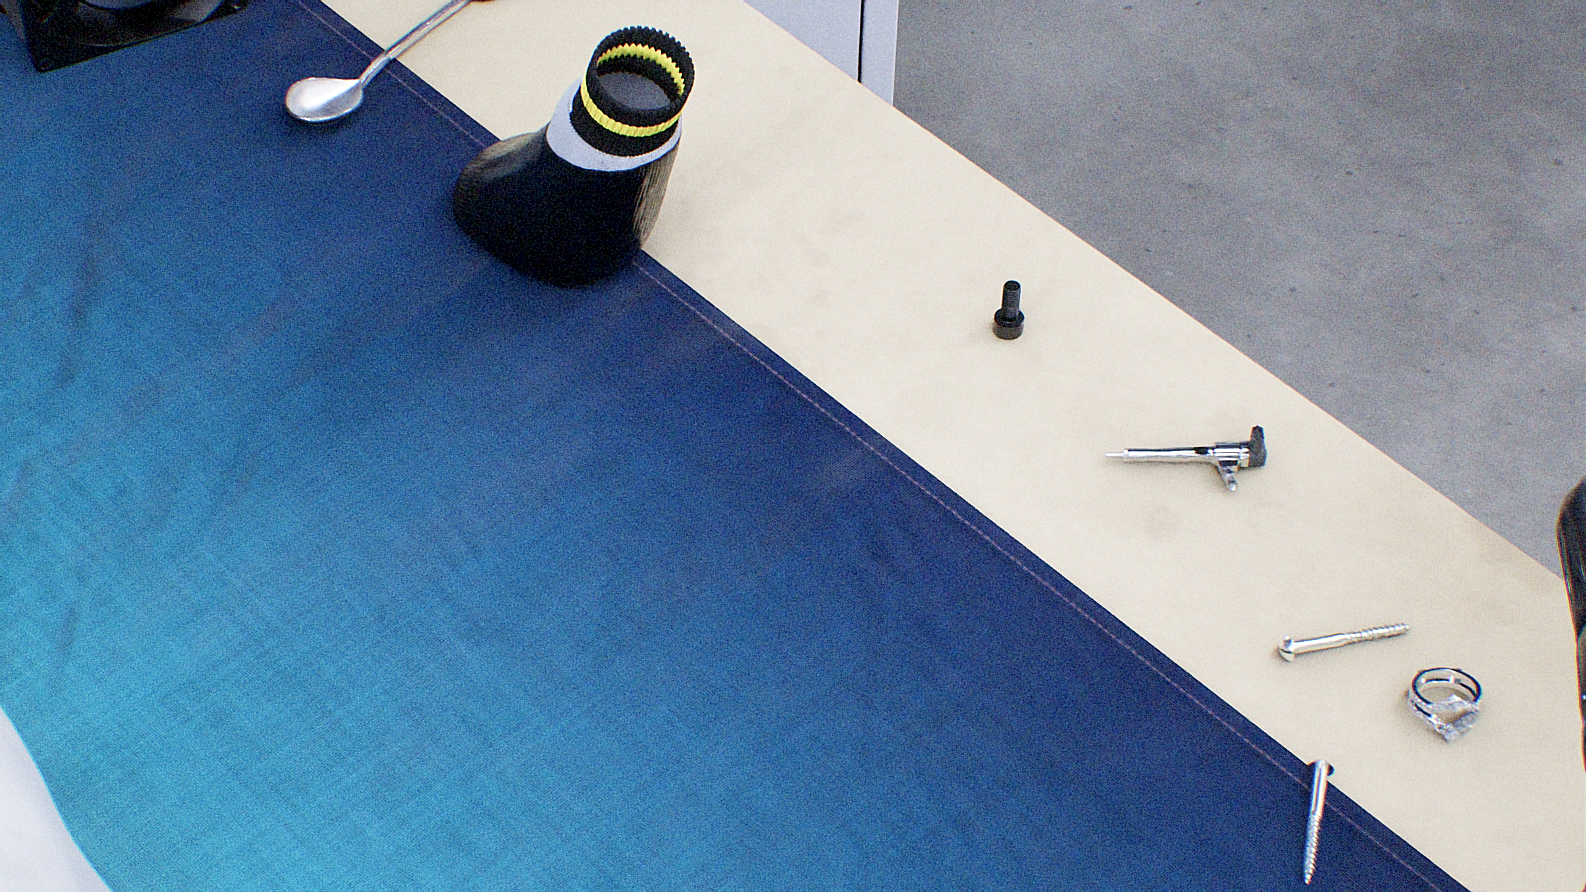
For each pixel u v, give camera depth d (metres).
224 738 0.997
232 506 1.059
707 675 1.018
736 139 1.182
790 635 1.029
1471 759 1.004
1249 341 2.354
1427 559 1.057
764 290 1.132
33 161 1.164
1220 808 0.988
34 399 1.088
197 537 1.050
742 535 1.056
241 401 1.090
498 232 1.121
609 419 1.088
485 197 1.124
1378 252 2.418
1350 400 2.318
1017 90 2.527
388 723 1.003
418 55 1.208
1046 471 1.079
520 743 0.999
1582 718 0.790
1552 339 2.362
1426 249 2.421
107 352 1.103
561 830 0.978
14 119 1.178
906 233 1.152
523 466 1.073
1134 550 1.057
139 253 1.135
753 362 1.107
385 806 0.982
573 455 1.077
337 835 0.975
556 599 1.036
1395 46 2.571
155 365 1.100
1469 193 2.462
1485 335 2.364
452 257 1.137
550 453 1.077
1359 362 2.343
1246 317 2.370
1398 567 1.055
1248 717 1.013
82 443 1.076
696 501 1.065
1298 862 0.976
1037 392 1.102
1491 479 2.271
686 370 1.104
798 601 1.038
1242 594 1.046
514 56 1.209
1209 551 1.058
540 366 1.103
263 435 1.080
